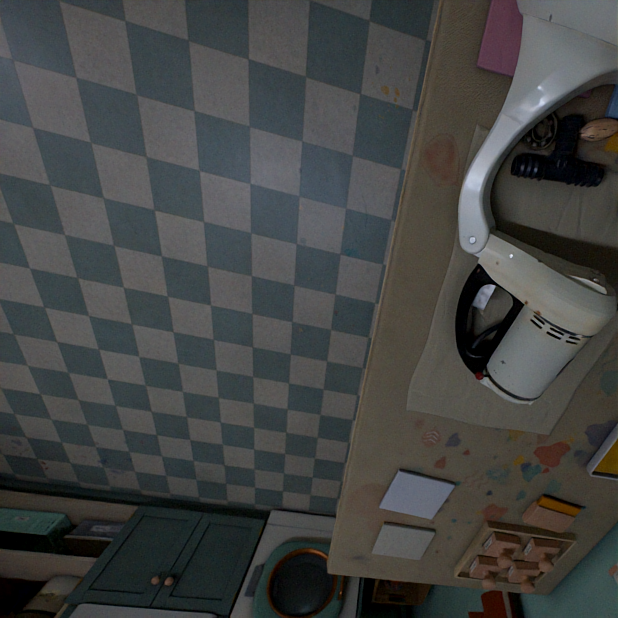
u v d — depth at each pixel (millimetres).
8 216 1172
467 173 341
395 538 744
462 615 1465
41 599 1594
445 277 437
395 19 926
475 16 307
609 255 426
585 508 714
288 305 1370
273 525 1980
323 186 1142
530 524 742
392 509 687
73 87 990
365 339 1461
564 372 522
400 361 506
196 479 1929
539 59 275
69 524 1921
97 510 1879
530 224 404
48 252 1240
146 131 1050
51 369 1512
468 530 750
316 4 907
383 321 470
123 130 1048
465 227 369
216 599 1607
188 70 975
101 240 1221
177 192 1143
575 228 408
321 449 1819
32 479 1902
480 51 314
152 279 1301
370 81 996
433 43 331
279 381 1572
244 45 948
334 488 1996
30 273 1280
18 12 904
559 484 670
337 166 1111
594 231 410
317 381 1576
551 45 266
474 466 636
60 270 1276
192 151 1081
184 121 1038
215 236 1221
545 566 727
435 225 403
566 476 657
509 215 398
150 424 1699
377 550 768
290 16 919
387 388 533
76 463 1839
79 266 1269
